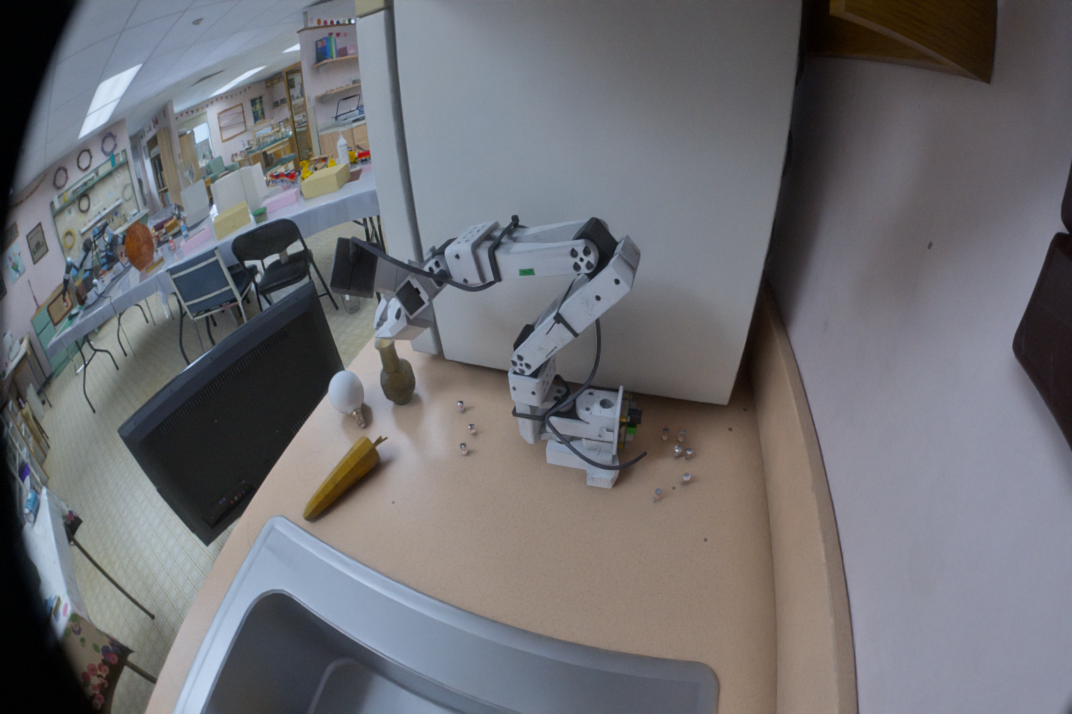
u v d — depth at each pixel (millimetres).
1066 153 55
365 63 324
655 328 431
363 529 345
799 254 418
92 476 939
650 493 396
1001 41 78
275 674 253
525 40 296
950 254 152
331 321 2261
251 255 1584
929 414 164
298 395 1258
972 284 132
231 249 1613
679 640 279
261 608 260
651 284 403
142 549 836
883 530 188
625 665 262
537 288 436
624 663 263
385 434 444
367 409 474
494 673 254
